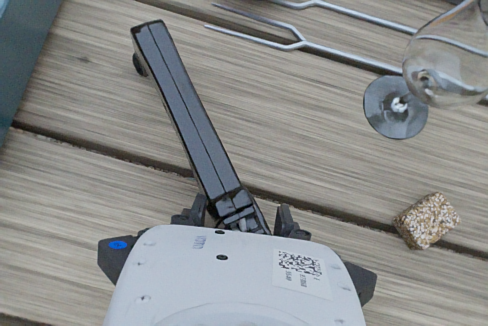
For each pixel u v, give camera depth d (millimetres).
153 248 173
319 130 366
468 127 384
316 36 385
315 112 369
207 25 371
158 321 123
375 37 392
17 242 318
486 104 405
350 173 361
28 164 331
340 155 364
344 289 164
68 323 311
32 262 317
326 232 348
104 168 338
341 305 148
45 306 312
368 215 356
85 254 322
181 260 162
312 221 349
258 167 353
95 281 319
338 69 380
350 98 376
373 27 394
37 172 331
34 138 336
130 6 369
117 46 360
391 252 351
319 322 133
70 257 321
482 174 376
